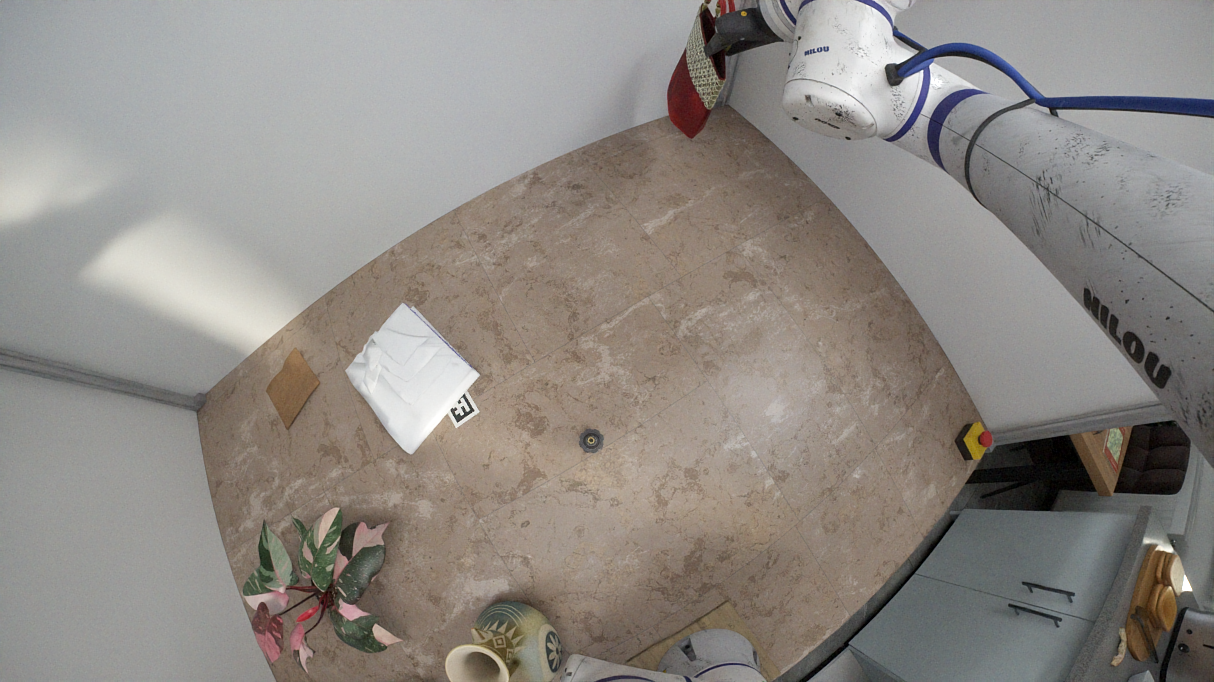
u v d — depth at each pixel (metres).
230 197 0.436
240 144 0.385
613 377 0.736
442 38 0.474
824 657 1.094
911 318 0.785
